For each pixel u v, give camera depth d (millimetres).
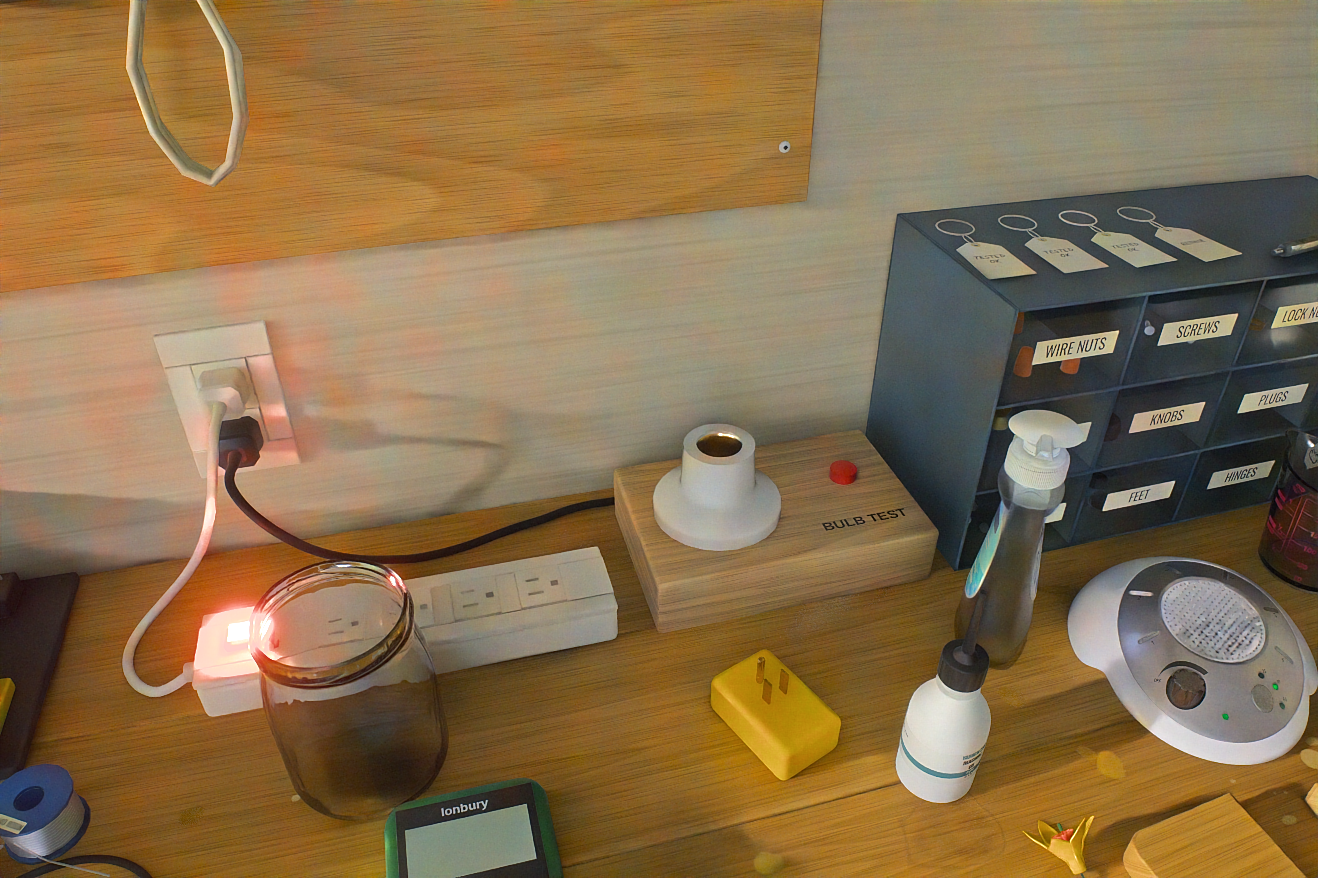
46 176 504
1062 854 480
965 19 627
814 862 492
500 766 542
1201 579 603
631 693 586
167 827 505
